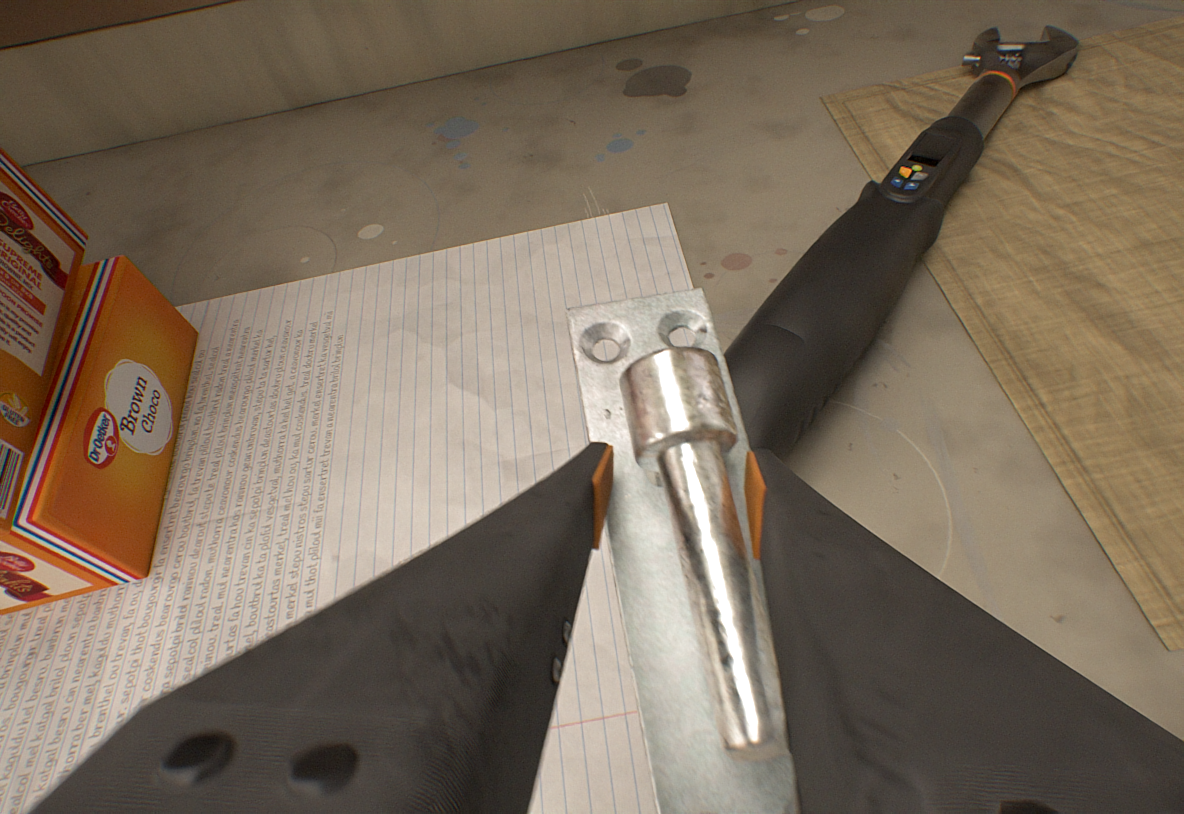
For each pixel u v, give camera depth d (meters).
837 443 0.301
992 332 0.322
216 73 0.498
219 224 0.455
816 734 0.067
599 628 0.267
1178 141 0.378
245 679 0.058
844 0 0.514
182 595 0.299
